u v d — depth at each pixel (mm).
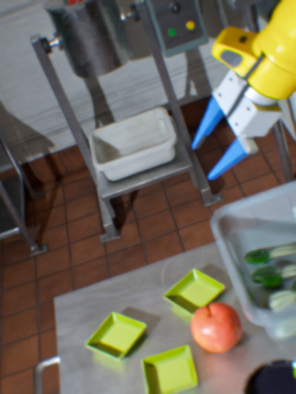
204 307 1161
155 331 1251
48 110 3264
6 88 3166
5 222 3047
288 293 1191
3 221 3058
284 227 1360
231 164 1037
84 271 2856
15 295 2873
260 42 914
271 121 986
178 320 1255
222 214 2869
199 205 2963
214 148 3264
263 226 1381
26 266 3002
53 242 3078
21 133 3307
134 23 3087
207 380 1132
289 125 2950
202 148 3296
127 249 2882
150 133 3040
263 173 2999
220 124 3412
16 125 3278
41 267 2965
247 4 2312
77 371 1234
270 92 931
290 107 2775
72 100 3254
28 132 3313
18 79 3150
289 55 892
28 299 2827
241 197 2917
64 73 3170
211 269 1331
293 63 898
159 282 1348
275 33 893
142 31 3115
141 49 3164
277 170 2985
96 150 2923
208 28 3158
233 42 935
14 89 3175
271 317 1193
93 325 1311
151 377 1162
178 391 1133
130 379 1183
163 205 3041
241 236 1378
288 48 887
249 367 1126
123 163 2797
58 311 1372
